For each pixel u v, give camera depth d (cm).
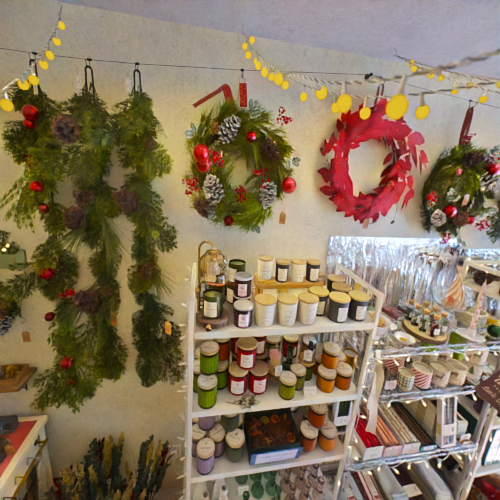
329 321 103.3
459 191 143.7
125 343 134.0
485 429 143.9
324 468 182.0
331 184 128.8
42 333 125.1
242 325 94.1
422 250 153.1
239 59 112.8
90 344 110.7
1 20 95.5
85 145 92.0
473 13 87.1
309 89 121.0
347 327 102.0
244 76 114.7
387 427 145.1
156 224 105.5
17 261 114.0
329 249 141.8
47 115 97.3
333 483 163.8
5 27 96.2
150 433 149.9
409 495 157.4
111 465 141.1
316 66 119.2
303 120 123.9
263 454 111.3
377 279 152.2
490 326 131.2
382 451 134.5
